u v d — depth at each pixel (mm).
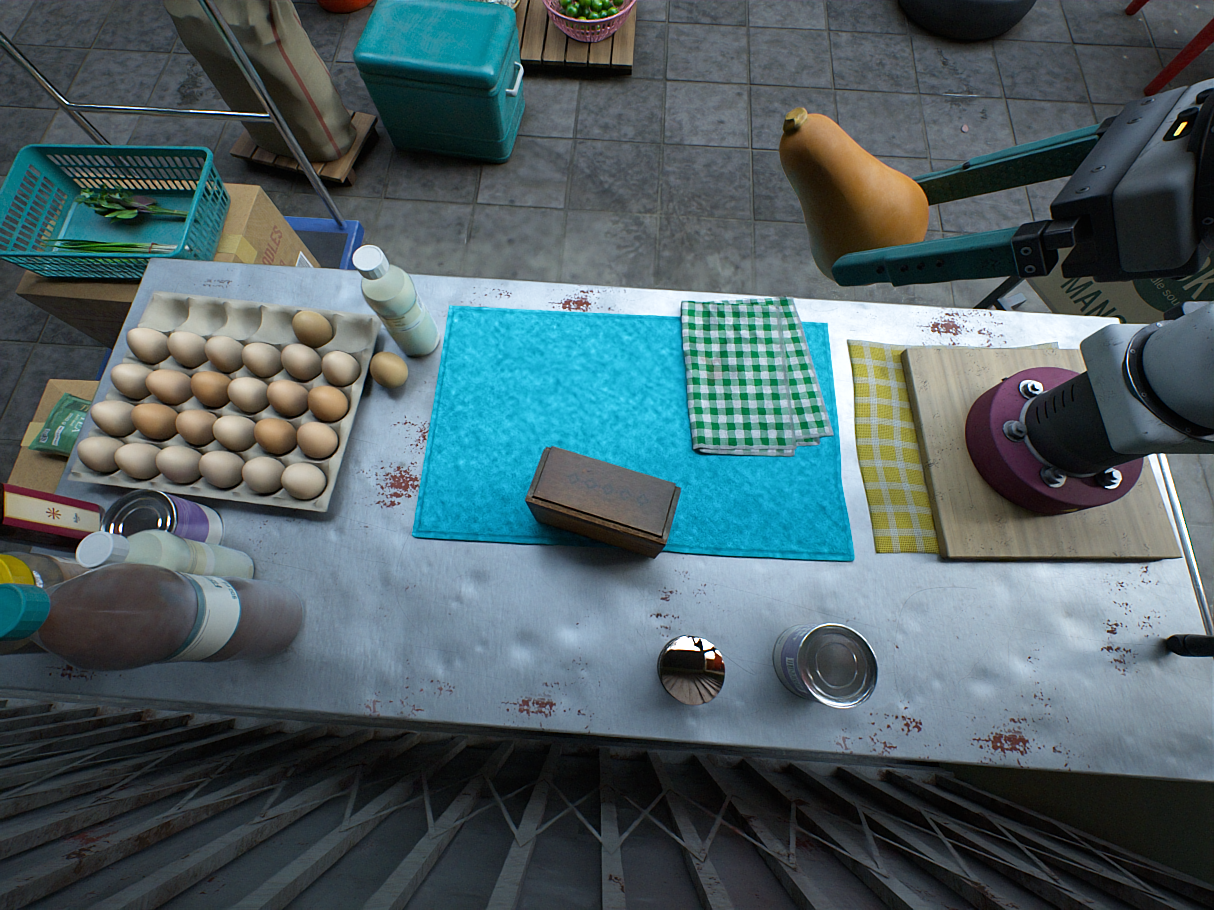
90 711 1193
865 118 1866
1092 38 1998
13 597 331
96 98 1886
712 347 706
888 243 314
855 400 690
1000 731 569
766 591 614
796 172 301
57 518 573
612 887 541
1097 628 602
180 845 617
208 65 1472
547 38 1905
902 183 309
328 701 576
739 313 724
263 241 1220
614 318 725
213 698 576
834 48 1976
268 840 648
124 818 680
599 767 1049
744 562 625
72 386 1068
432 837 625
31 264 1049
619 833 755
